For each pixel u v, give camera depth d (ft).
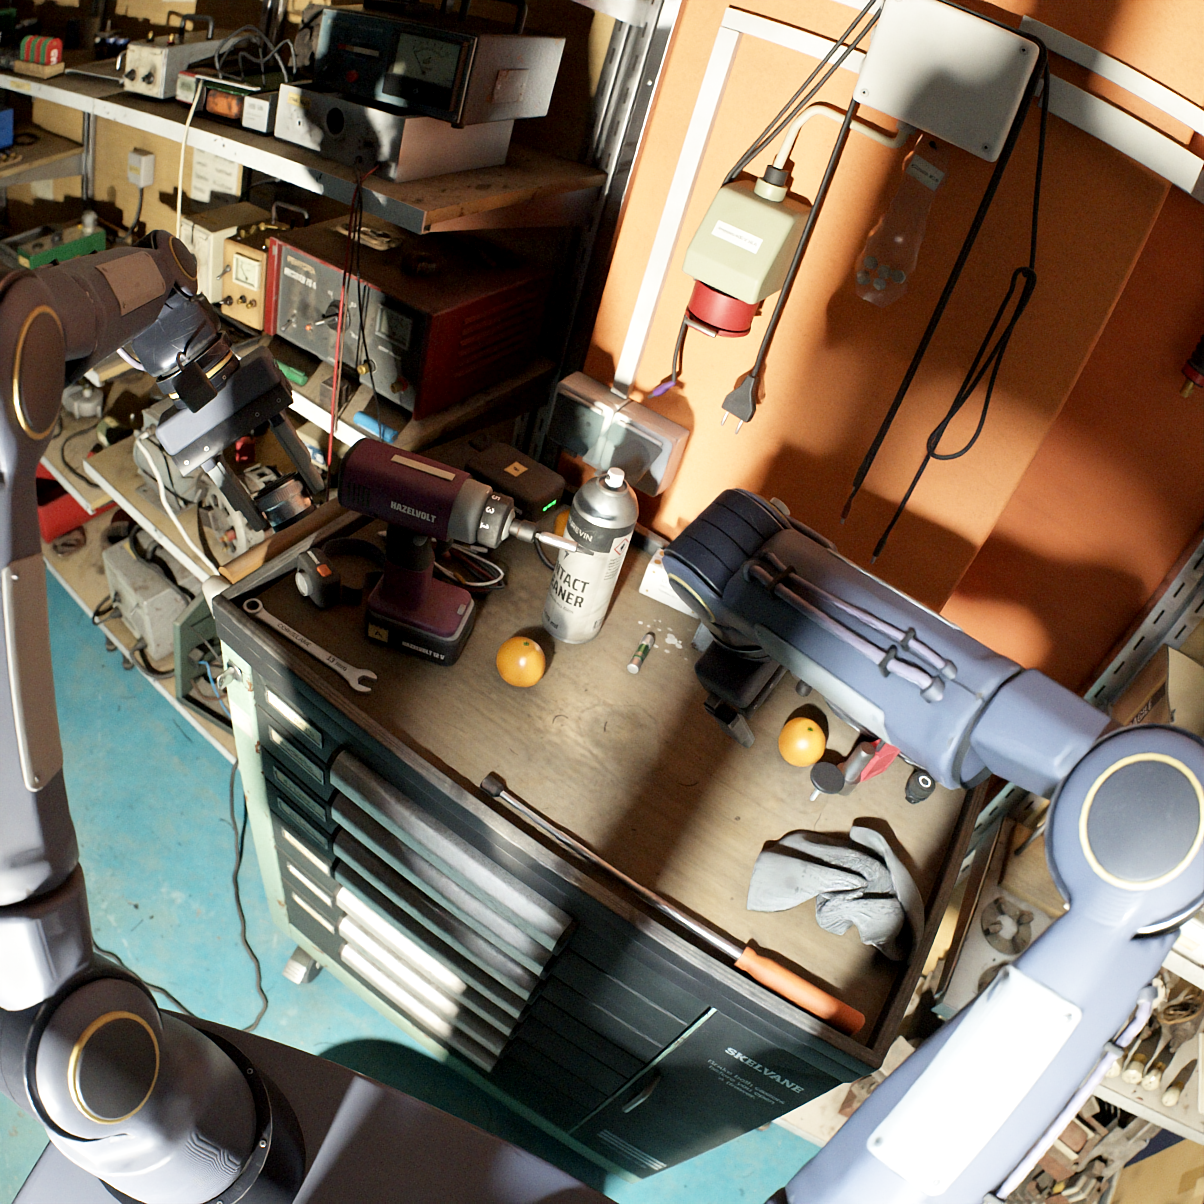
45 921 0.984
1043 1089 0.897
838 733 3.045
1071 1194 3.525
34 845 0.992
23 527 0.980
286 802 3.229
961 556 2.977
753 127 2.603
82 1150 1.066
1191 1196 2.998
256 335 3.709
